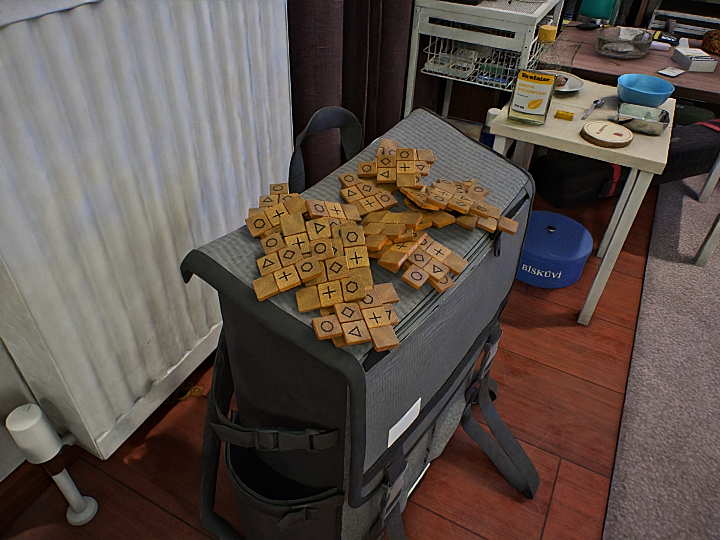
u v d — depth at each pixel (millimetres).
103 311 656
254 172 842
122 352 710
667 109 1064
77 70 523
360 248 482
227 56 700
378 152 622
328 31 990
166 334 776
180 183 698
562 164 1488
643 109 1002
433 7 1193
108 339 672
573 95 1102
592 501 850
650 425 957
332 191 582
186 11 615
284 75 838
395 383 491
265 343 501
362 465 510
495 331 754
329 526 613
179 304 779
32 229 532
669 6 1986
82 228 583
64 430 745
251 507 584
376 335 434
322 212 505
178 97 646
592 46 1309
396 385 494
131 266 667
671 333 1136
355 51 1143
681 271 1300
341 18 991
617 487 863
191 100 673
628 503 843
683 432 948
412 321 479
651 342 1114
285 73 839
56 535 780
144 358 755
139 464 870
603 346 1109
